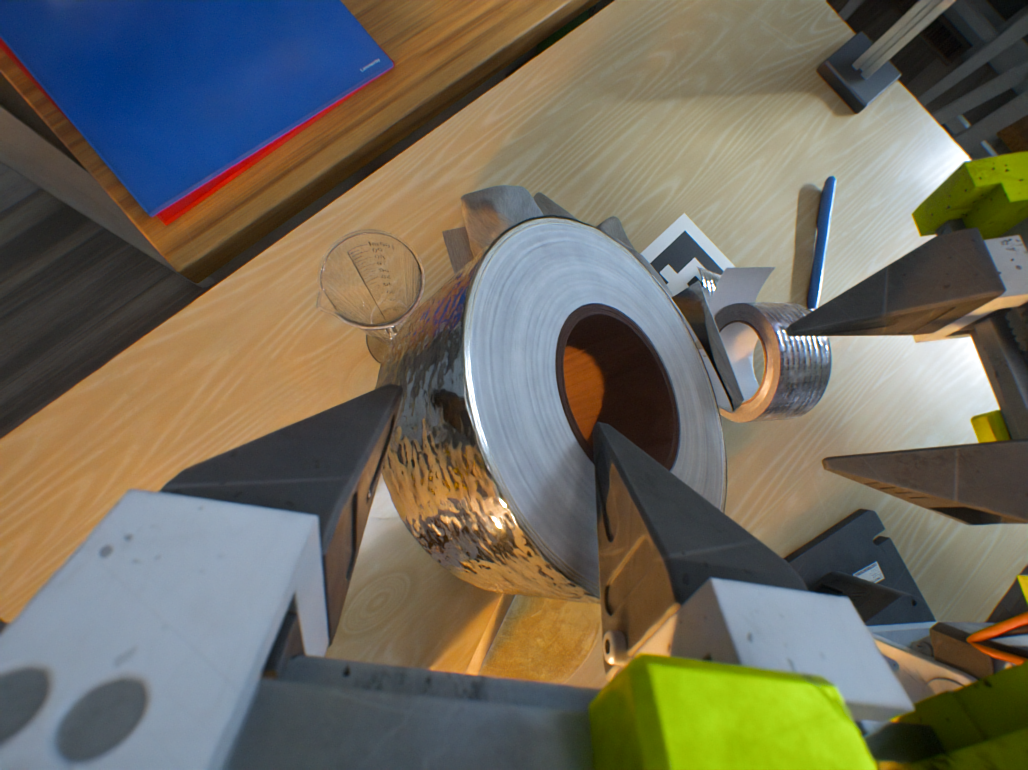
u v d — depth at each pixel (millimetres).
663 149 394
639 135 392
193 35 364
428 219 357
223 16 370
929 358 400
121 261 1062
